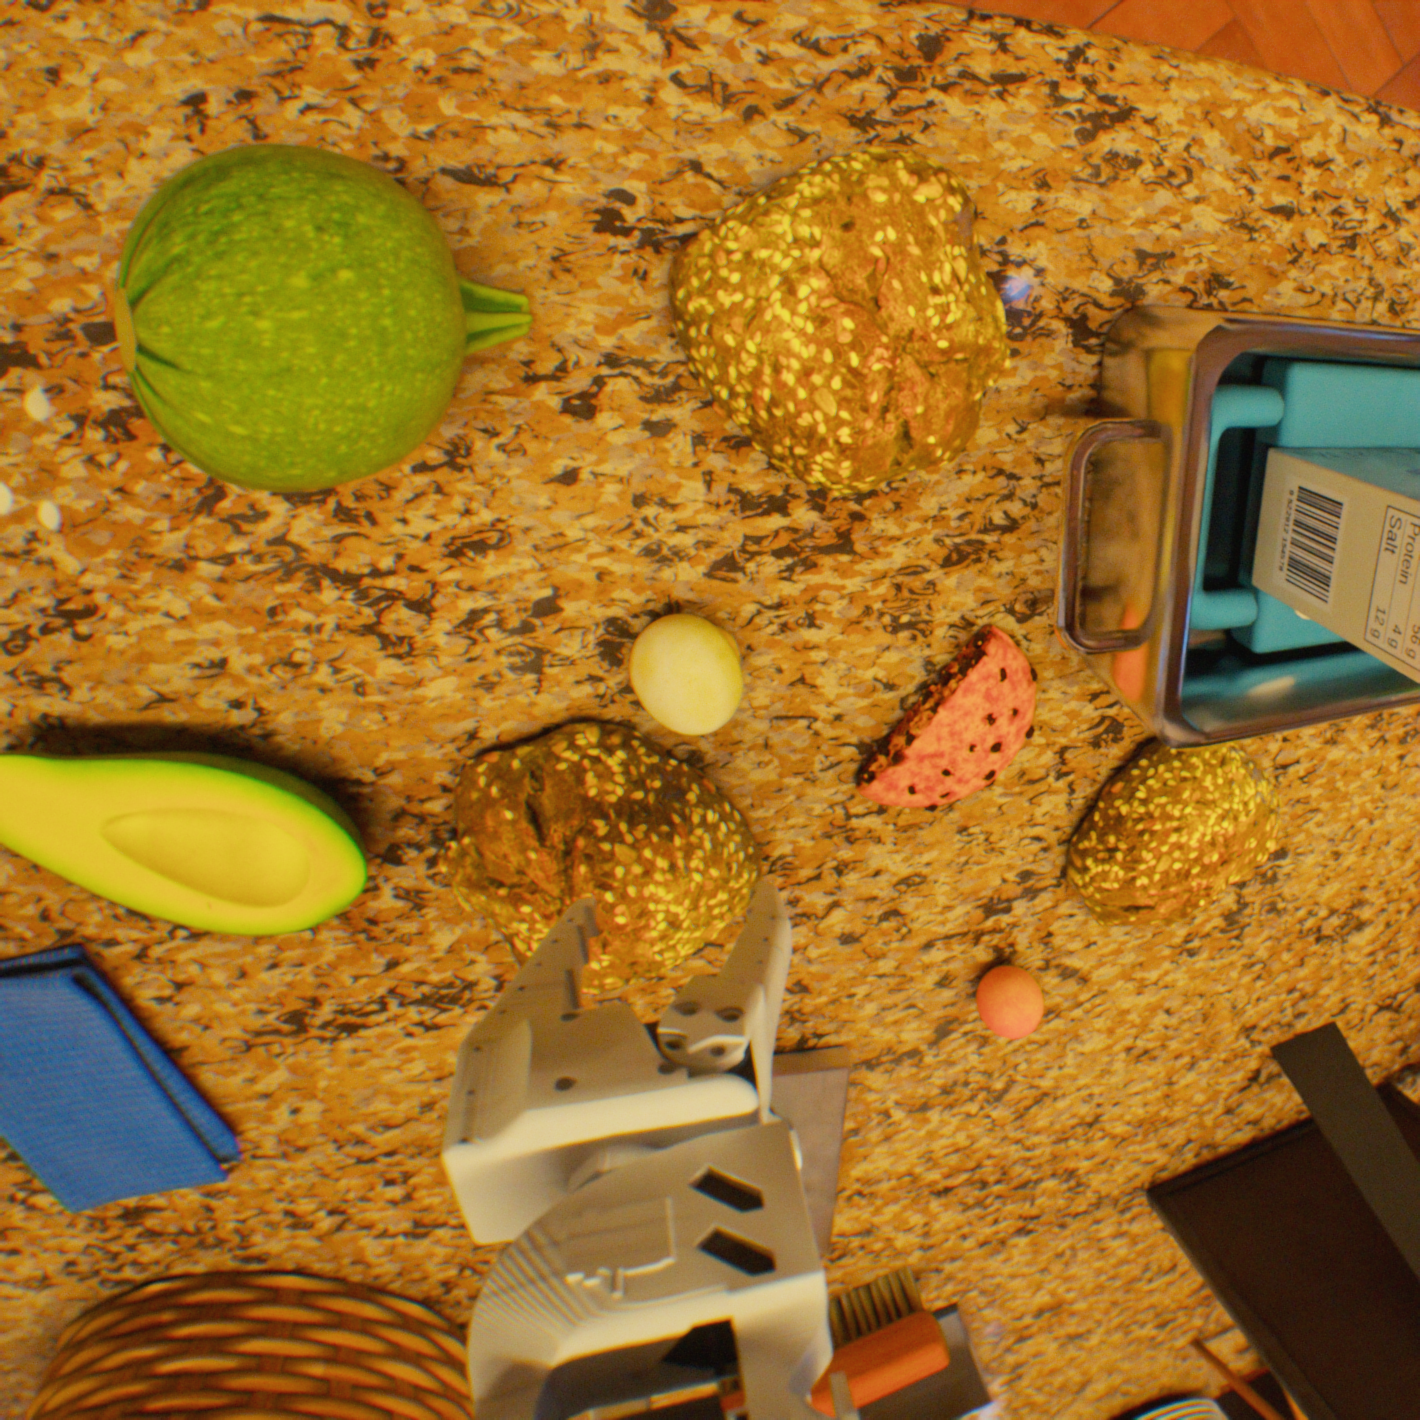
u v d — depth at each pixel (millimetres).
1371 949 581
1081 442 299
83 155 180
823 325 262
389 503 252
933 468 326
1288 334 301
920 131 293
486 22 222
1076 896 440
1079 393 354
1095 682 403
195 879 230
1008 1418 604
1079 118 317
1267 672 395
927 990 417
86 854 207
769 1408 118
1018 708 370
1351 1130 523
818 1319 136
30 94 168
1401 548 297
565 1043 166
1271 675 392
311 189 166
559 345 263
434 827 287
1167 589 316
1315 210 376
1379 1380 412
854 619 341
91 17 170
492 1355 115
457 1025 312
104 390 200
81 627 213
